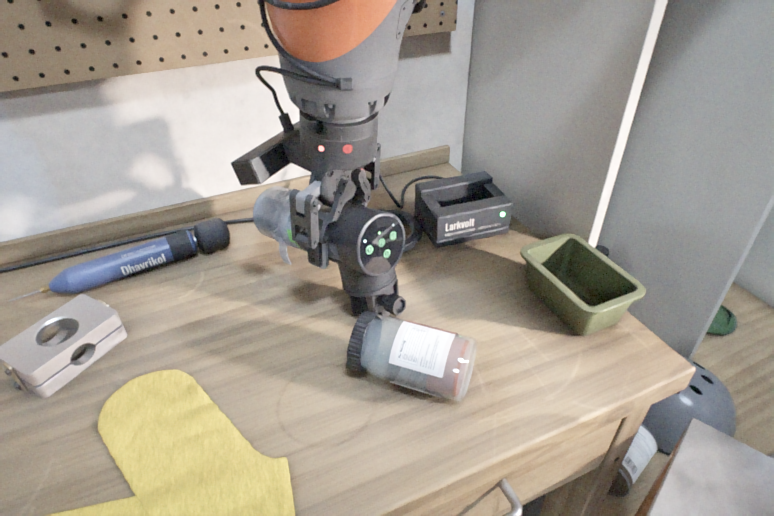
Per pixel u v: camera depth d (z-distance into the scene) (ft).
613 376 1.683
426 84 2.623
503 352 1.772
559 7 1.982
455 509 1.700
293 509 1.331
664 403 2.979
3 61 1.792
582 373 1.695
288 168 2.561
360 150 1.544
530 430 1.527
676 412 2.936
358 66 1.318
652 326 3.607
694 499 1.684
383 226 1.689
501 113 2.508
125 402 1.616
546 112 2.207
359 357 1.591
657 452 3.063
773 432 3.159
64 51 1.849
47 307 1.989
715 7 2.644
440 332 1.576
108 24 1.859
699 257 3.115
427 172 2.823
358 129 1.494
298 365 1.739
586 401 1.606
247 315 1.937
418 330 1.578
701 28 2.739
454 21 2.416
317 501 1.364
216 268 2.169
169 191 2.373
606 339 1.814
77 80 1.916
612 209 3.665
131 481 1.407
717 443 1.845
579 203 2.167
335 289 2.050
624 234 3.622
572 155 2.130
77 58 1.877
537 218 2.463
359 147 1.535
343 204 1.747
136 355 1.785
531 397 1.621
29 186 2.115
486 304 1.968
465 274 2.114
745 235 2.815
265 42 2.118
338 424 1.552
